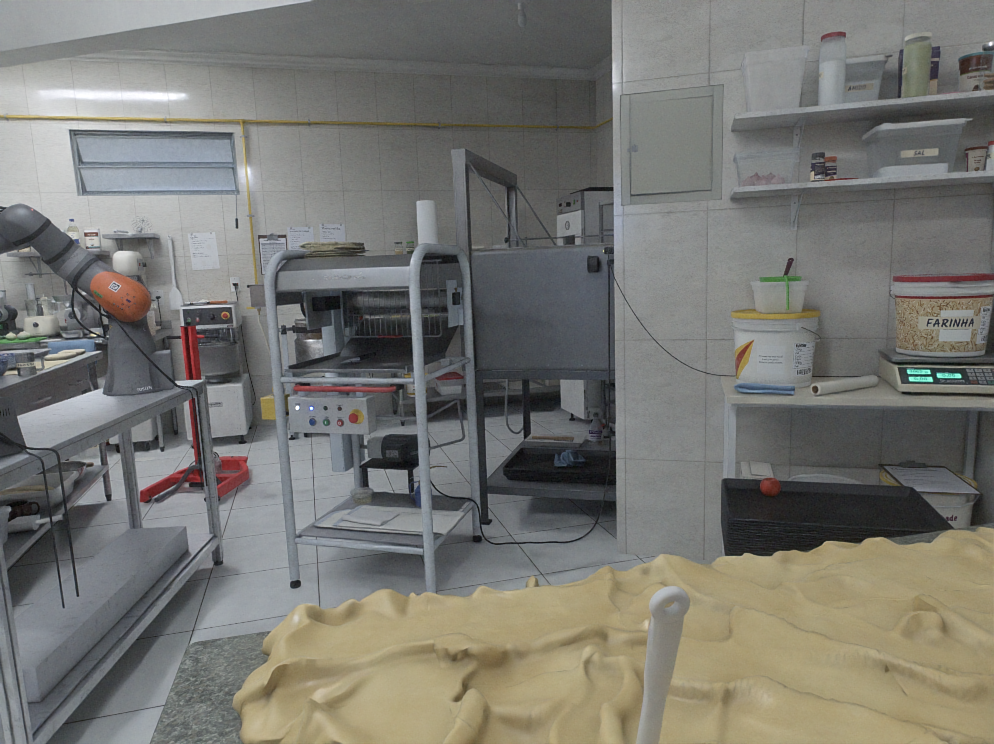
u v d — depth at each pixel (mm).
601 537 3195
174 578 2592
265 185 5663
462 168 3152
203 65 5419
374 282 2508
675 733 593
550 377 3203
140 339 2655
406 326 3150
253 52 5412
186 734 640
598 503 3654
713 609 791
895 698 613
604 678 665
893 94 2455
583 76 6232
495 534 3279
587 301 3092
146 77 5325
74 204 5315
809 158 2560
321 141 5732
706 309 2747
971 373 2211
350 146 5799
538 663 703
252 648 785
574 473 3337
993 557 867
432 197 6043
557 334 3154
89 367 3870
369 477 4276
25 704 1671
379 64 5734
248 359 5819
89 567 2463
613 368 3111
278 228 5737
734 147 2625
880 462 2661
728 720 596
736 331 2528
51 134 5209
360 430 2585
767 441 2764
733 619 735
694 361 2792
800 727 564
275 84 5577
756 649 690
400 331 3122
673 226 2731
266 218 5701
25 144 5173
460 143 6043
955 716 586
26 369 2952
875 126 2486
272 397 2717
